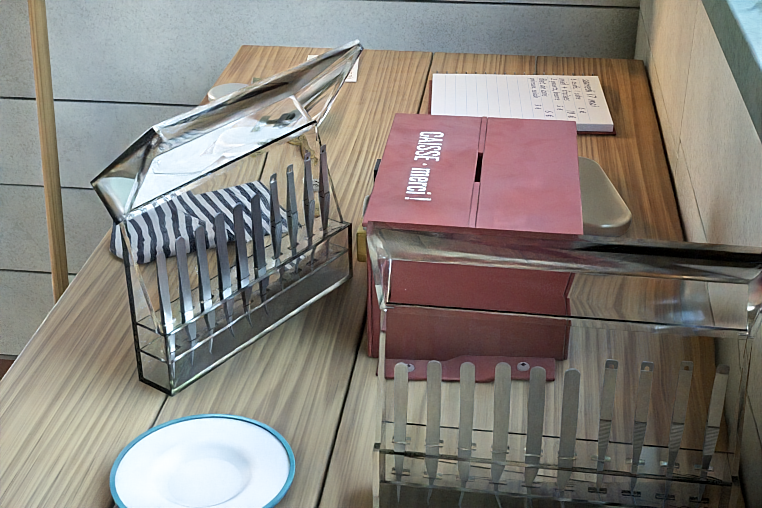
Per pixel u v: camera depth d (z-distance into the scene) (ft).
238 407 2.858
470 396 2.368
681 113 3.938
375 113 4.579
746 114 2.833
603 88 4.817
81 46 6.027
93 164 6.352
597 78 4.797
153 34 5.944
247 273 3.073
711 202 3.255
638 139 4.337
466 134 3.332
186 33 5.919
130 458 2.610
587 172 3.956
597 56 5.703
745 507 2.532
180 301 2.903
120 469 2.575
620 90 4.795
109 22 5.943
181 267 2.855
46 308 6.861
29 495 2.572
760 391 2.508
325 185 3.251
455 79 4.793
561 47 5.705
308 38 5.848
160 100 6.118
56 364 3.029
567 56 5.723
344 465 2.659
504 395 2.354
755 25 2.772
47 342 3.122
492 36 5.722
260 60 5.145
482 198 2.959
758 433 2.530
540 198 2.958
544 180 3.054
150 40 5.962
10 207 6.557
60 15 5.959
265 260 3.122
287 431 2.772
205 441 2.675
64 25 5.983
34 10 5.657
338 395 2.901
